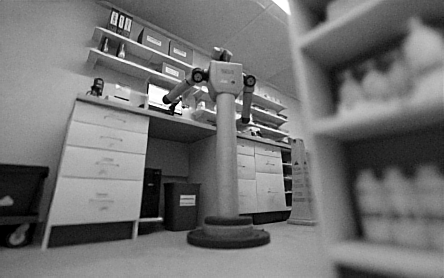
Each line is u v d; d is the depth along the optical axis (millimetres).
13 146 1574
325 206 577
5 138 1558
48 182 1647
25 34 1797
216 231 1250
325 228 549
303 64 721
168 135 2161
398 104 476
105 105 1461
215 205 1909
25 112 1667
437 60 471
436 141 585
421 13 602
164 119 1727
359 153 727
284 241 1314
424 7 583
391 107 485
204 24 2618
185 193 1852
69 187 1234
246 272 769
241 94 3290
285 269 797
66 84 1895
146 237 1478
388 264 437
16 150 1578
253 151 2330
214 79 1648
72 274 757
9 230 1448
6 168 1214
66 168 1248
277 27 2669
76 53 2014
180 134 2130
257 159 2338
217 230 1249
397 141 652
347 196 679
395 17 615
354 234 643
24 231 1201
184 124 1845
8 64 1676
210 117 2789
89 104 1414
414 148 618
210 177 2049
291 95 4346
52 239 1181
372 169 689
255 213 2209
